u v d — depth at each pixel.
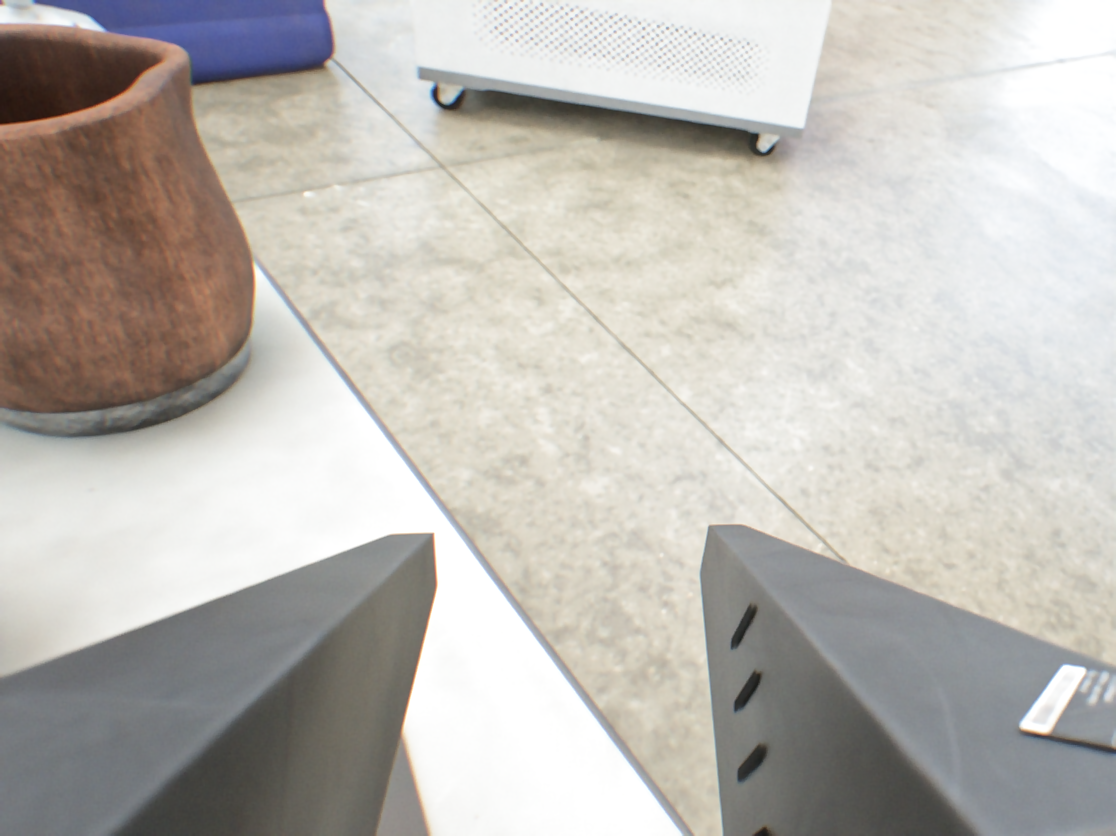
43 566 0.356
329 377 0.475
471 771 0.339
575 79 2.018
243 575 0.375
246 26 1.835
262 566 0.380
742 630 0.087
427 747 0.341
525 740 0.353
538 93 2.020
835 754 0.055
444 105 2.043
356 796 0.074
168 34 1.725
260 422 0.439
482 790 0.334
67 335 0.362
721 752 0.095
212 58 1.811
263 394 0.454
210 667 0.053
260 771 0.050
